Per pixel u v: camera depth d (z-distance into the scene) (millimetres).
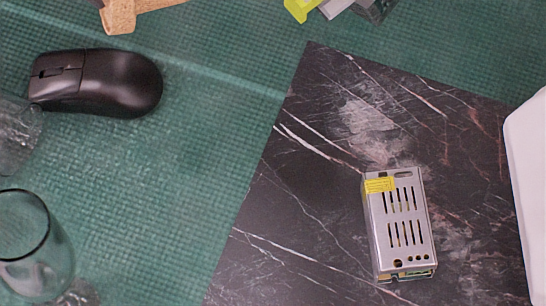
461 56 1075
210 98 1058
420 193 979
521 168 959
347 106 1054
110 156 1035
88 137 1043
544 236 929
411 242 961
